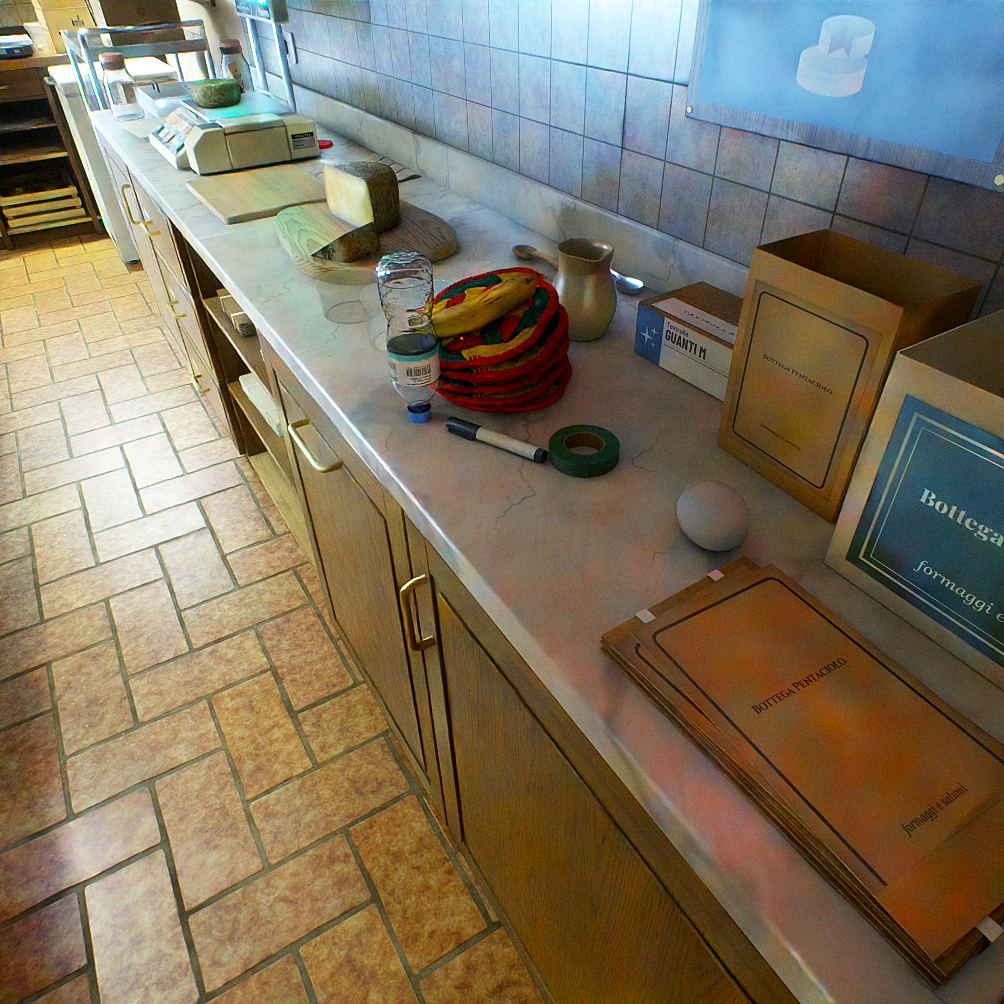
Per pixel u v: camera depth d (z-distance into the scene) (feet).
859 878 1.446
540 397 3.053
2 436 8.482
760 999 1.614
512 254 4.416
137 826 4.734
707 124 3.300
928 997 1.352
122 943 4.188
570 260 3.239
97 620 6.165
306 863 4.518
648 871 1.924
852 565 2.155
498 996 3.931
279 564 6.648
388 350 2.738
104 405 8.978
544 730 2.264
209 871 4.495
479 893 4.352
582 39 3.804
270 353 3.965
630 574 2.242
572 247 3.409
